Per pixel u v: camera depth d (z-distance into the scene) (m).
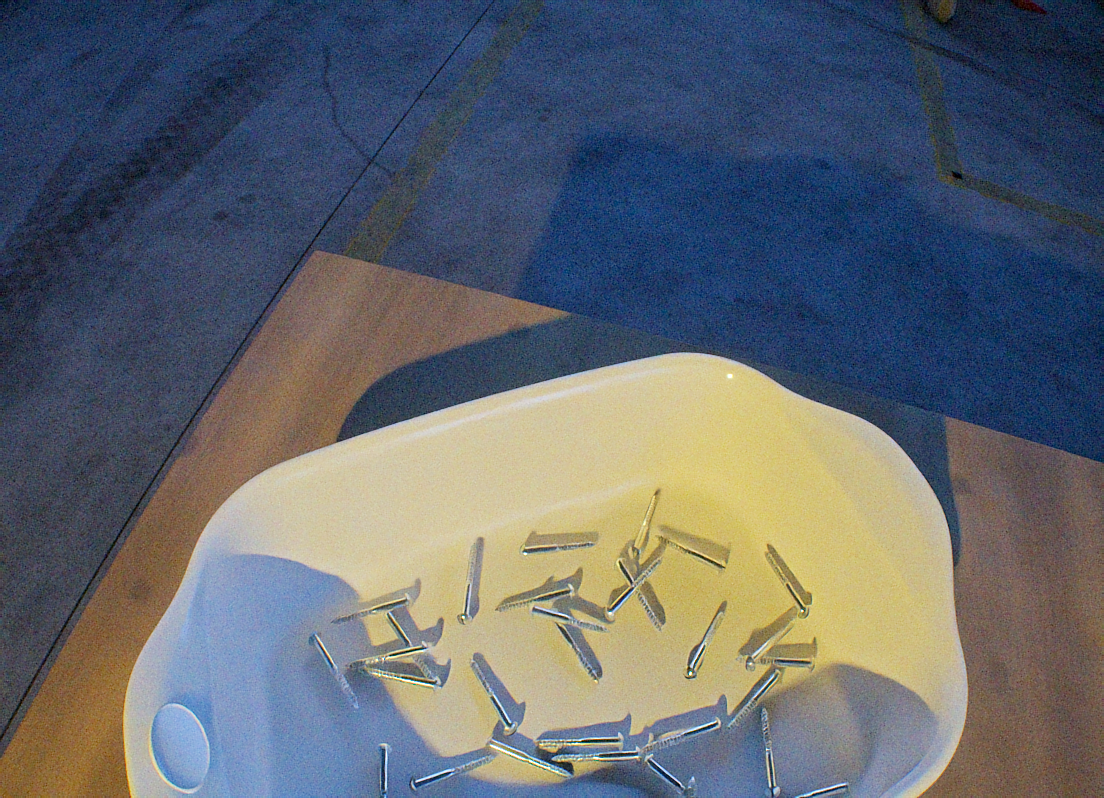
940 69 3.041
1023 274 2.180
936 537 0.395
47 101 2.453
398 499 0.440
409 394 0.554
